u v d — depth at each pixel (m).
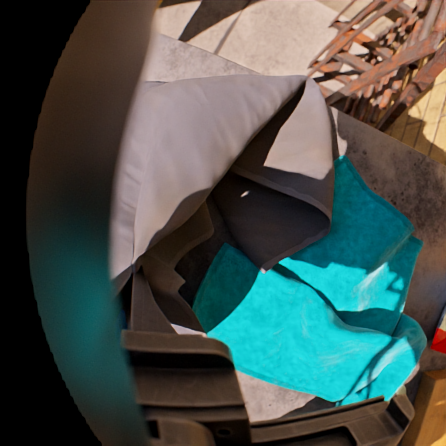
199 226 0.154
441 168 0.291
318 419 0.071
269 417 0.196
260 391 0.192
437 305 0.302
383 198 0.253
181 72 0.144
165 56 0.133
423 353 0.296
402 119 0.844
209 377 0.051
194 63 0.149
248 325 0.180
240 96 0.144
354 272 0.213
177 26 0.627
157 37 0.125
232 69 0.167
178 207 0.106
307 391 0.214
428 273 0.291
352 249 0.217
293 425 0.066
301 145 0.191
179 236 0.144
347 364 0.217
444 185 0.295
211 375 0.051
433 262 0.294
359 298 0.218
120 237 0.117
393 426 0.077
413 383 0.291
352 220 0.228
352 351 0.211
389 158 0.254
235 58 0.784
